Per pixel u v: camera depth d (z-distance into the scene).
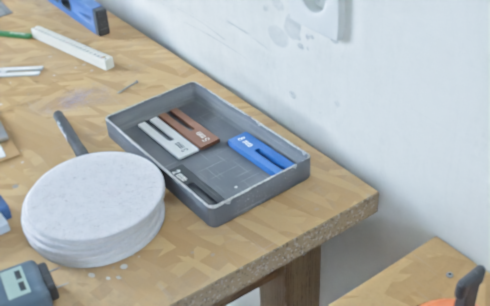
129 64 1.002
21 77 0.992
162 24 1.055
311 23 0.714
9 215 0.707
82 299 0.607
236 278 0.635
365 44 0.666
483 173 0.594
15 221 0.706
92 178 0.709
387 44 0.638
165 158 0.785
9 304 0.569
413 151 0.667
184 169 0.759
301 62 0.774
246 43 0.861
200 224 0.688
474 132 0.585
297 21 0.734
